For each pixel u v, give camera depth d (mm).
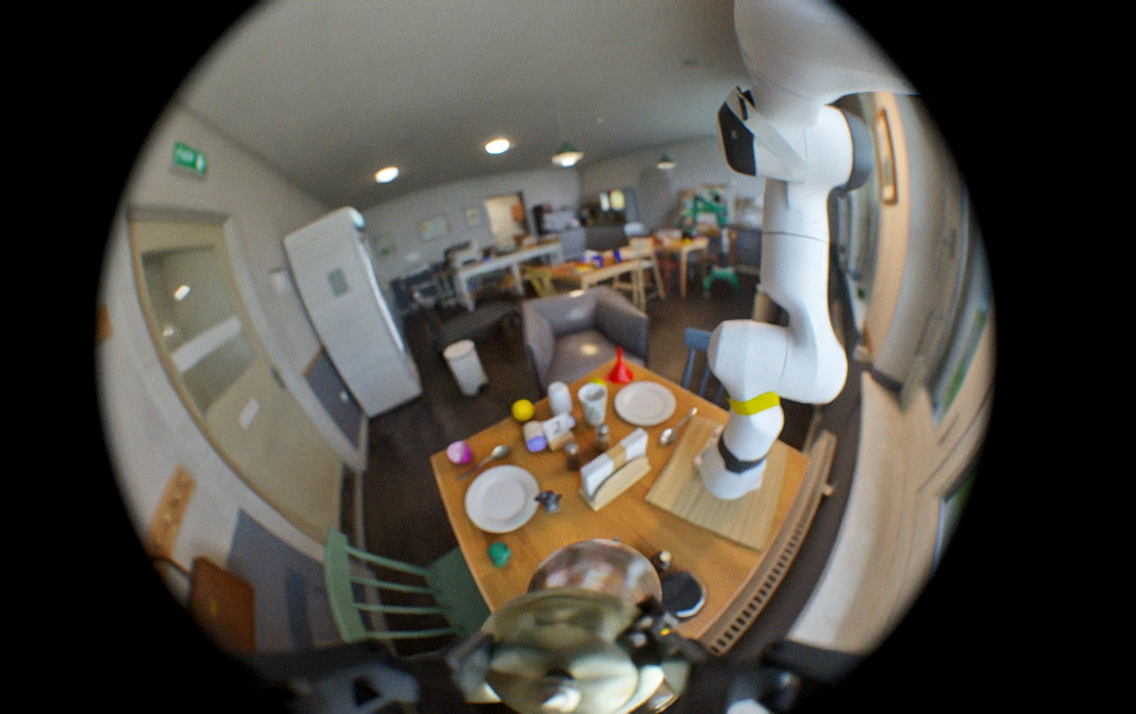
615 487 494
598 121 2586
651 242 2846
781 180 189
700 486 453
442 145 2505
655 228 5193
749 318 2360
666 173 4191
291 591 275
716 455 427
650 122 2643
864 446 237
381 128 1463
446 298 5730
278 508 541
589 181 6161
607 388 849
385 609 295
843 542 130
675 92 1578
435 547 1001
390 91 981
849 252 1015
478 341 3178
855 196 712
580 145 3901
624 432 668
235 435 477
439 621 624
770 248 241
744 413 325
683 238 3137
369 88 828
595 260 2294
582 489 531
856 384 474
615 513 467
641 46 869
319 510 833
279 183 1098
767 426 306
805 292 209
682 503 433
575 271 2332
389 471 1509
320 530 738
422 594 746
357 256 1613
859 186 91
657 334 2486
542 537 449
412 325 4468
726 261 2740
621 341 1517
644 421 664
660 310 2964
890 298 268
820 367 210
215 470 263
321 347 1637
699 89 1397
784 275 227
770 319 2060
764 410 296
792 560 284
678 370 1925
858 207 732
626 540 405
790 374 246
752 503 364
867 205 639
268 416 771
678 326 2540
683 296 3222
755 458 339
